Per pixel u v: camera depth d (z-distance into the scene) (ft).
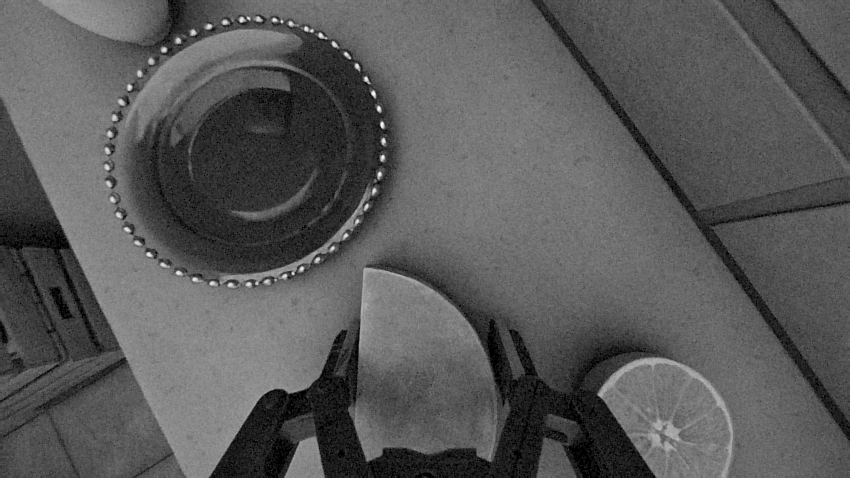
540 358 0.531
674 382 0.431
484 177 0.568
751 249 0.509
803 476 0.510
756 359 0.533
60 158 0.568
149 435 2.593
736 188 0.477
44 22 0.600
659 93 0.503
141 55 0.592
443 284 0.545
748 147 0.433
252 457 0.290
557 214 0.560
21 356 1.779
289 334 0.533
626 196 0.565
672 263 0.551
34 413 2.607
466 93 0.587
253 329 0.534
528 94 0.587
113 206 0.558
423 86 0.588
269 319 0.536
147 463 2.567
